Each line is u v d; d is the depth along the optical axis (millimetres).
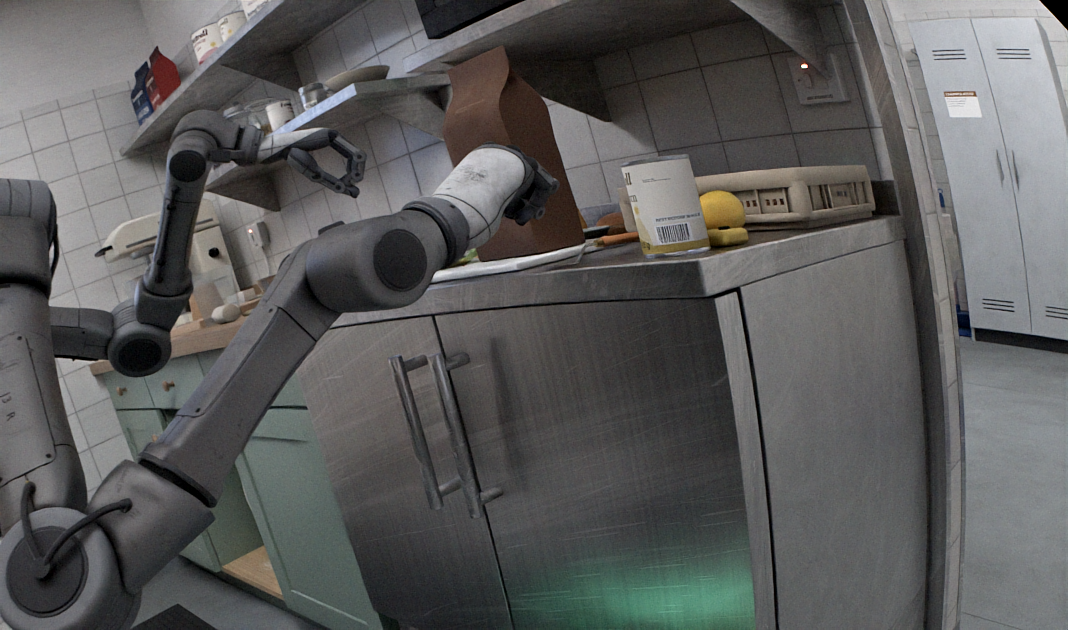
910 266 976
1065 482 1807
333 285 575
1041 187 2452
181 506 571
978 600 1501
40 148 2359
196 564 3116
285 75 1894
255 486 2023
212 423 586
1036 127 2269
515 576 1232
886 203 939
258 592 2627
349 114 1639
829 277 822
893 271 935
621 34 1017
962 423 1130
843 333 864
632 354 830
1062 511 1681
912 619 1211
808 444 855
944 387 1044
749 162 1113
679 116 1164
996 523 1748
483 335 1015
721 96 1071
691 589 934
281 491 1905
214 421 587
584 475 996
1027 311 2918
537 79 1169
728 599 890
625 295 768
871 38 781
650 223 720
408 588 1540
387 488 1421
